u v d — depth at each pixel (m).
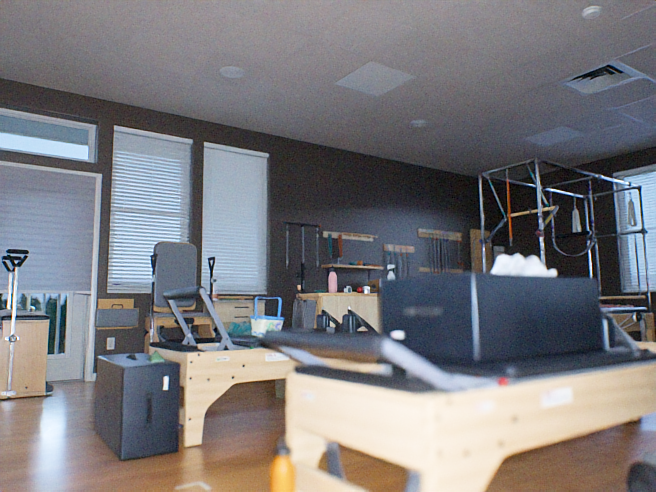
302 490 1.641
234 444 2.601
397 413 1.304
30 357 4.156
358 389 1.436
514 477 2.048
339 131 6.472
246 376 2.771
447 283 1.617
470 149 7.279
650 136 6.805
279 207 6.491
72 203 5.102
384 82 5.079
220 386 2.682
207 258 5.941
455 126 6.342
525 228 8.813
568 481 1.994
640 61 4.709
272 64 4.685
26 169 4.899
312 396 1.619
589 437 2.658
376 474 2.105
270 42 4.296
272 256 6.356
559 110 5.862
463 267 8.371
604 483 1.967
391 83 5.104
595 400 1.621
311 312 4.063
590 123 6.293
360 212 7.246
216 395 2.664
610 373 1.690
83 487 1.990
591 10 3.828
